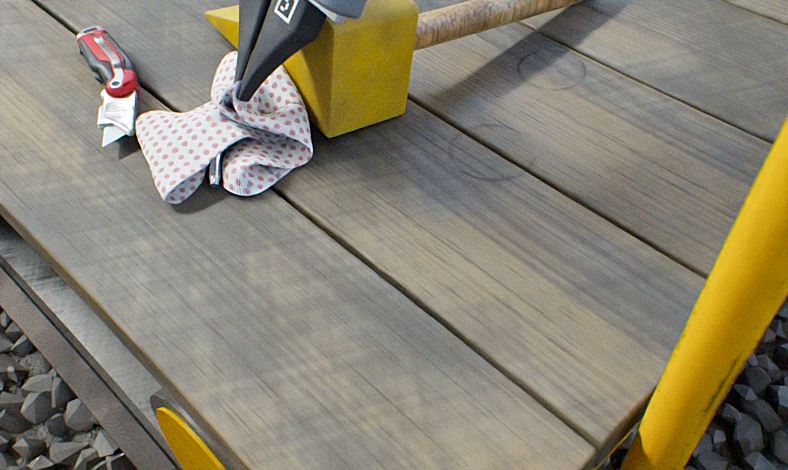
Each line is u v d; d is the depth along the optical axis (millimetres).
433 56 729
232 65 634
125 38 752
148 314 531
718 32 742
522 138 648
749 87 686
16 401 1018
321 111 624
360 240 574
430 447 462
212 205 601
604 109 671
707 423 441
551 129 655
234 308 533
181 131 620
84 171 628
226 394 489
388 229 581
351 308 532
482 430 469
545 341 511
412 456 458
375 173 623
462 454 459
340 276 551
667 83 693
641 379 492
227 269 557
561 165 625
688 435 445
